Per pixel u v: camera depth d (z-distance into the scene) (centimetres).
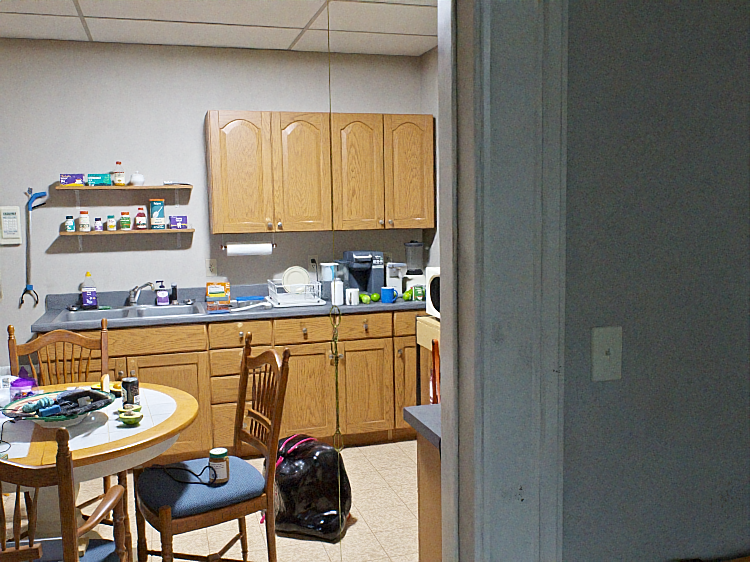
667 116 144.6
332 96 485.4
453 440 144.9
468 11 131.2
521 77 132.7
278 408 269.0
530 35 132.5
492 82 131.1
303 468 335.8
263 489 272.7
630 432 149.5
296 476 332.4
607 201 142.5
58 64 435.1
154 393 299.7
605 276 144.0
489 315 135.2
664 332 149.5
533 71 133.3
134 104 449.7
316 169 454.8
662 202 146.2
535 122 134.2
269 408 286.0
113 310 442.1
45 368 391.8
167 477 276.9
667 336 149.8
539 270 137.1
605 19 138.4
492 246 134.3
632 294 146.3
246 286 478.9
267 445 283.8
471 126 132.3
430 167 476.7
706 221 149.8
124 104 448.1
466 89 133.6
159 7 367.5
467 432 140.8
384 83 495.0
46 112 435.8
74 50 436.9
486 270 134.3
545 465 141.1
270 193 447.8
